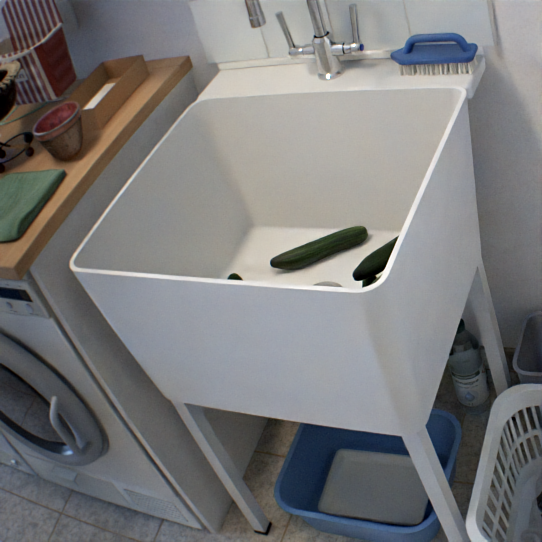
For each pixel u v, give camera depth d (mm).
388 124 1415
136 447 1495
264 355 1158
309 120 1448
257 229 1647
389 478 1787
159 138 1496
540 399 1629
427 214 1158
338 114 1425
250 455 1884
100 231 1217
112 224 1247
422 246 1148
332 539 1688
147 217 1340
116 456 1564
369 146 1455
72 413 1397
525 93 1456
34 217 1188
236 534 1721
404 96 1371
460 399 1870
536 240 1693
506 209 1654
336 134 1455
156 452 1505
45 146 1266
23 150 1343
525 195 1618
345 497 1761
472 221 1432
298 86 1433
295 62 1503
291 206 1593
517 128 1513
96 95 1495
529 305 1830
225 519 1756
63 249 1234
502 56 1413
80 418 1414
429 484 1355
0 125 1527
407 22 1398
